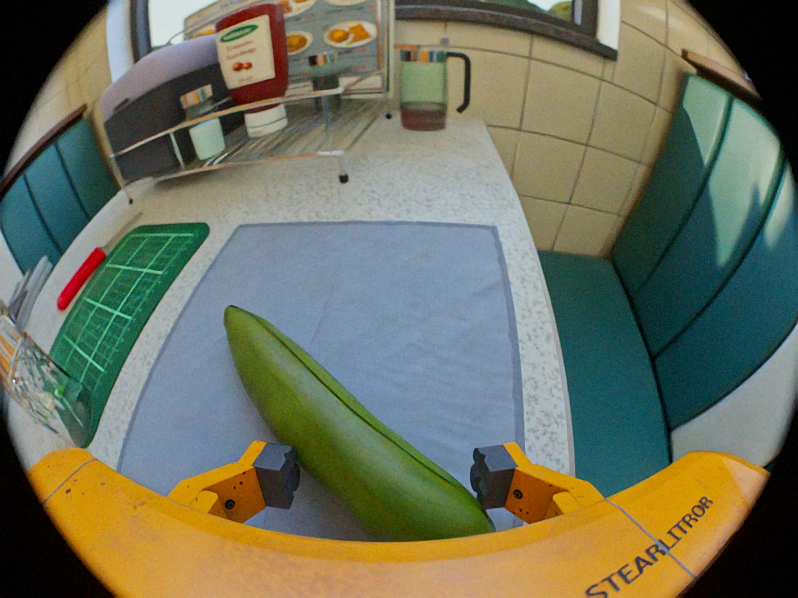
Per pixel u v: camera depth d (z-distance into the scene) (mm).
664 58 238
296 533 89
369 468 77
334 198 248
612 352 448
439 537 61
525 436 116
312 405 94
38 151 212
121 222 276
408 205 236
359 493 73
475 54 379
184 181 325
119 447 100
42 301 183
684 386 307
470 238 205
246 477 66
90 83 298
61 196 367
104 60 263
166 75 180
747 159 139
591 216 590
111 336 150
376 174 276
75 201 432
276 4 175
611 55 289
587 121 424
